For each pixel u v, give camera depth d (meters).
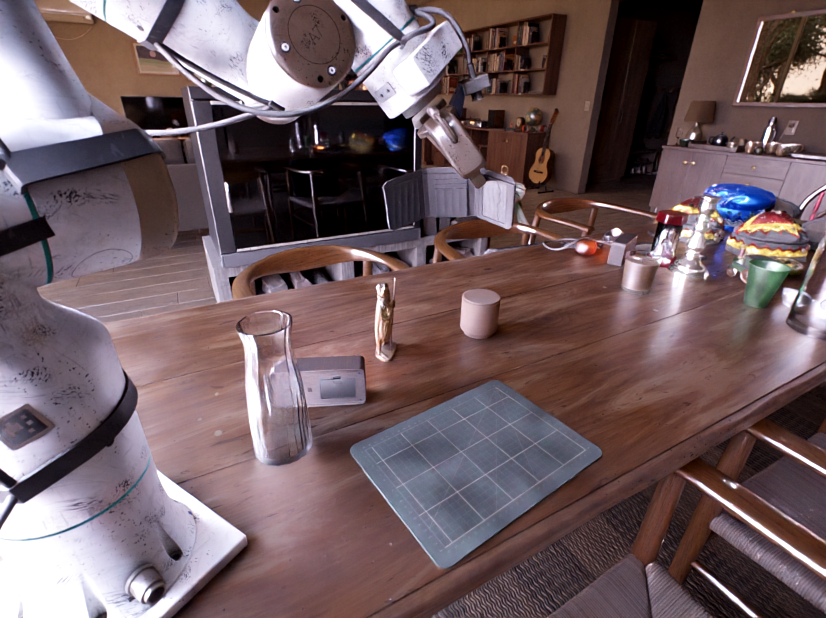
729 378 0.789
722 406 0.716
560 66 5.996
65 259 0.305
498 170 6.910
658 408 0.709
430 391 0.743
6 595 0.417
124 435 0.374
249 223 2.322
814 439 1.093
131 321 0.956
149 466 0.414
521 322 0.977
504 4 6.671
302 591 0.440
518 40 6.250
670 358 0.848
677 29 7.277
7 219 0.268
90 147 0.301
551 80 6.027
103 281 3.091
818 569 0.538
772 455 1.647
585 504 0.542
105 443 0.351
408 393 0.737
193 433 0.643
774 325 0.980
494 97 7.285
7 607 0.407
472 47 7.166
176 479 0.566
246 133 2.147
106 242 0.320
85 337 0.336
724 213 1.675
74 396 0.325
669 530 1.353
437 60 0.514
